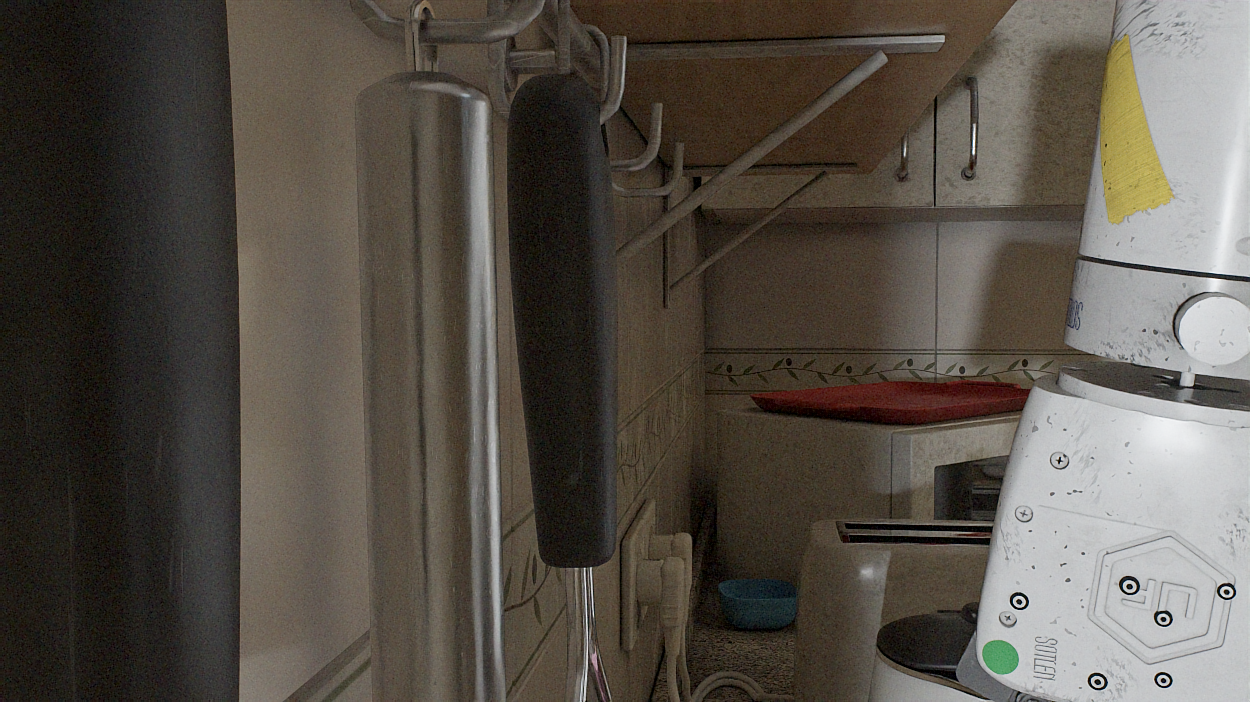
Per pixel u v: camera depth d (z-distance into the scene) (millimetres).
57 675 74
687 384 1512
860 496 1378
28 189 71
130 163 75
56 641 74
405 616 164
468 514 165
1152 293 315
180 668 81
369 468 167
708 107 789
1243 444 318
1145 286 316
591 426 248
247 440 229
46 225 72
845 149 1016
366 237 164
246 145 228
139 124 76
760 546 1522
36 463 72
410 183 160
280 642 245
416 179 160
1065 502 338
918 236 1896
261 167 235
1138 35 318
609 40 583
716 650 1317
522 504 494
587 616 256
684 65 646
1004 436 1429
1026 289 1879
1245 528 320
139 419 76
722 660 1281
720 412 1578
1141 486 329
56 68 71
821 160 1098
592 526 251
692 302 1610
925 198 1572
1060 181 1547
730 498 1567
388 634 165
